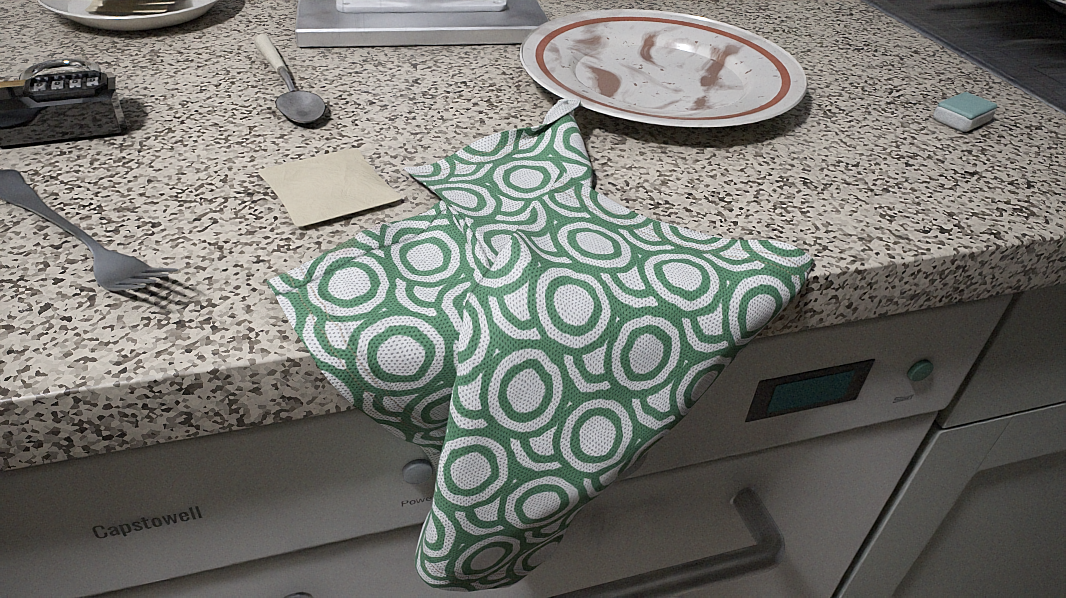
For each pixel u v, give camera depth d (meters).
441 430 0.376
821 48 0.614
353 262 0.348
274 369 0.315
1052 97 0.554
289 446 0.367
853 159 0.472
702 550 0.566
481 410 0.333
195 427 0.322
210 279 0.348
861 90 0.554
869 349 0.458
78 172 0.411
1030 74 0.588
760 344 0.424
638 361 0.355
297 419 0.359
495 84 0.527
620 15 0.597
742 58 0.555
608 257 0.363
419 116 0.484
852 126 0.508
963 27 0.687
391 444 0.387
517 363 0.332
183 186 0.406
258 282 0.349
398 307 0.333
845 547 0.637
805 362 0.448
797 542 0.604
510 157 0.439
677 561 0.566
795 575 0.643
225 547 0.400
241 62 0.530
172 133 0.449
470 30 0.569
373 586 0.470
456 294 0.345
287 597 0.449
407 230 0.379
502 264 0.343
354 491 0.402
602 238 0.377
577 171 0.421
